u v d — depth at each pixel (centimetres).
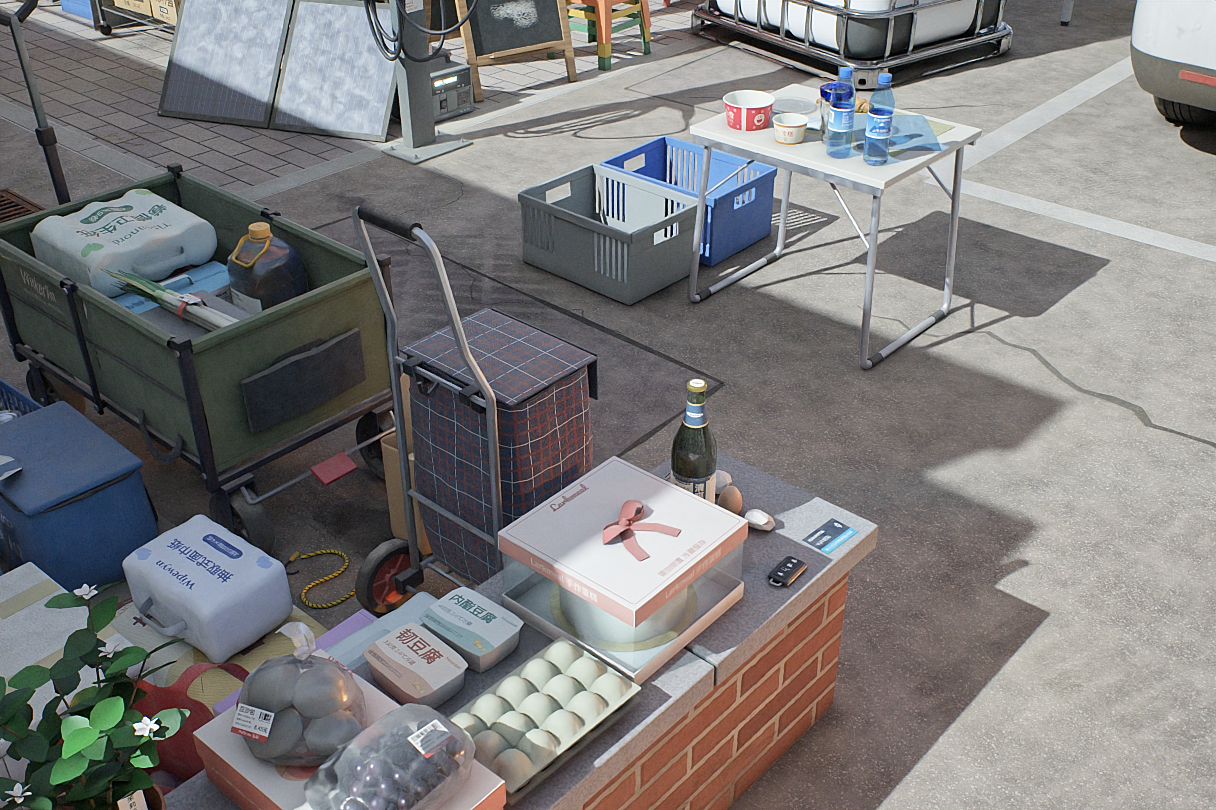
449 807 152.0
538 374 223.0
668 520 189.7
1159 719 233.5
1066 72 562.8
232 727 157.0
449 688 177.6
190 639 233.3
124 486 258.7
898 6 532.2
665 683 181.7
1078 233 416.7
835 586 216.2
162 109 519.0
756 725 211.9
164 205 302.8
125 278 274.8
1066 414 322.4
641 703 178.3
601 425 318.9
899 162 320.6
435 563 272.6
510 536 186.6
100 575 261.8
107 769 137.6
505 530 187.8
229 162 475.7
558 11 545.8
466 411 224.0
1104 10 648.9
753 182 395.8
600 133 501.3
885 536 279.9
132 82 557.6
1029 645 250.1
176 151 485.6
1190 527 282.3
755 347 353.0
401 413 234.3
